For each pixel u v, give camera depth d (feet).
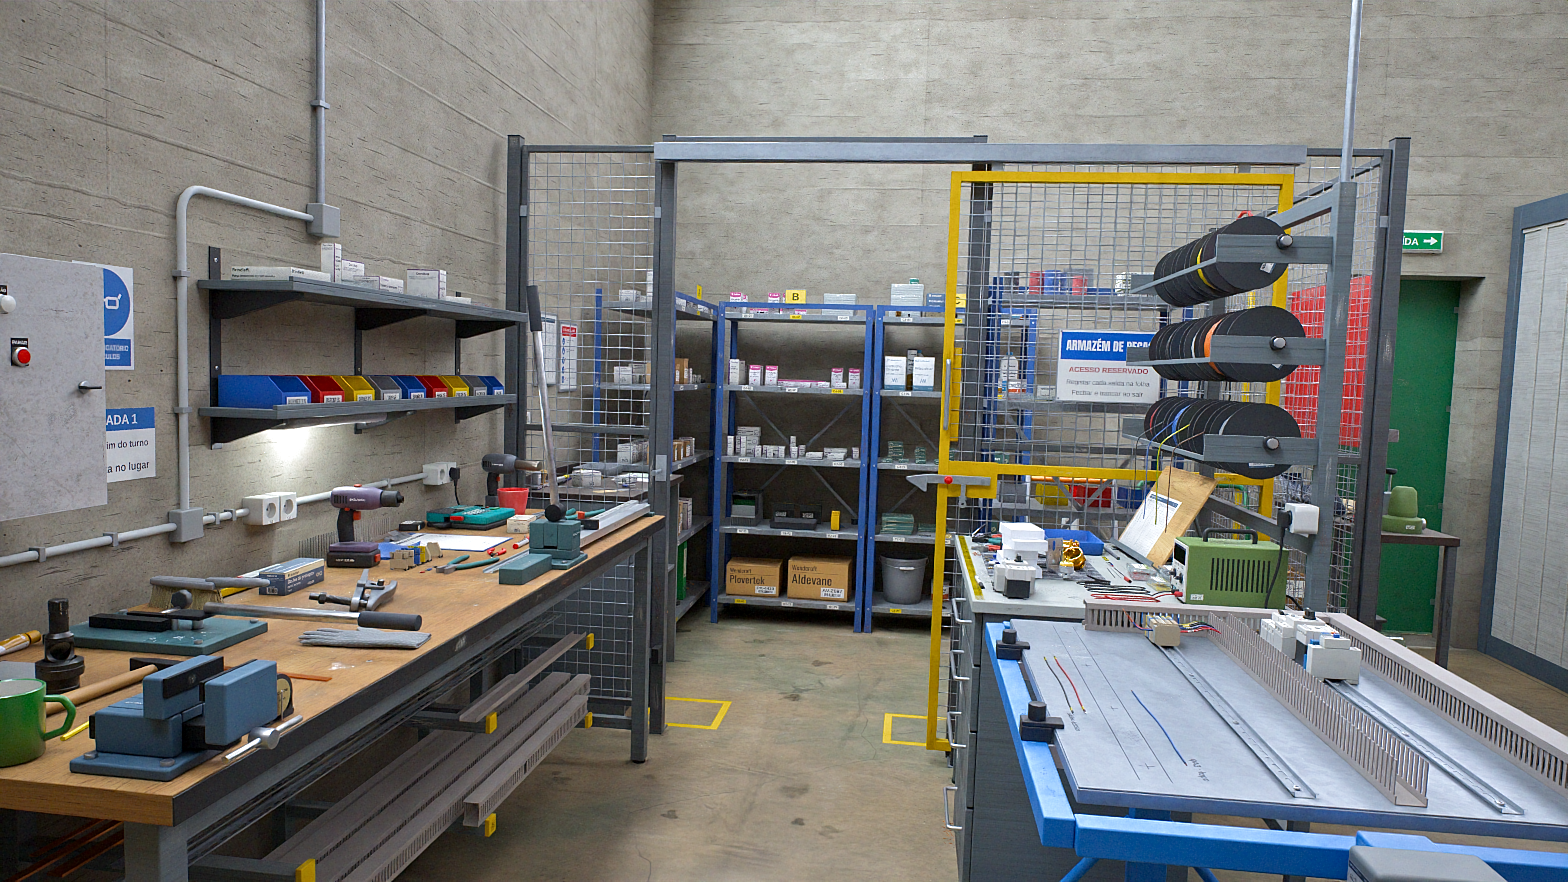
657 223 12.207
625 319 18.171
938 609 11.830
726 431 19.579
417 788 8.080
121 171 6.540
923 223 18.805
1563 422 15.971
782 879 9.110
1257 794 4.197
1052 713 5.144
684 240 19.425
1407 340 18.728
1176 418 9.524
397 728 10.486
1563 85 17.207
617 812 10.373
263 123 7.941
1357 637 6.255
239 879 5.453
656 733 12.623
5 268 4.940
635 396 19.043
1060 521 18.856
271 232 8.101
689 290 19.480
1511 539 17.229
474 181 11.769
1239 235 7.677
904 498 18.943
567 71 14.681
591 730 12.685
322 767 6.842
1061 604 7.990
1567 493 15.801
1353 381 12.213
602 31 16.190
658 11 19.180
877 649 16.859
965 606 9.419
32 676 5.188
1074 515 12.046
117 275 6.537
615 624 12.937
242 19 7.639
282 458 8.369
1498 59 17.314
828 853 9.634
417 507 10.726
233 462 7.760
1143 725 5.005
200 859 5.547
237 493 7.821
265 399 7.421
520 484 12.673
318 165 8.600
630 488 13.634
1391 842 3.733
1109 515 12.003
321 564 7.653
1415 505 11.693
